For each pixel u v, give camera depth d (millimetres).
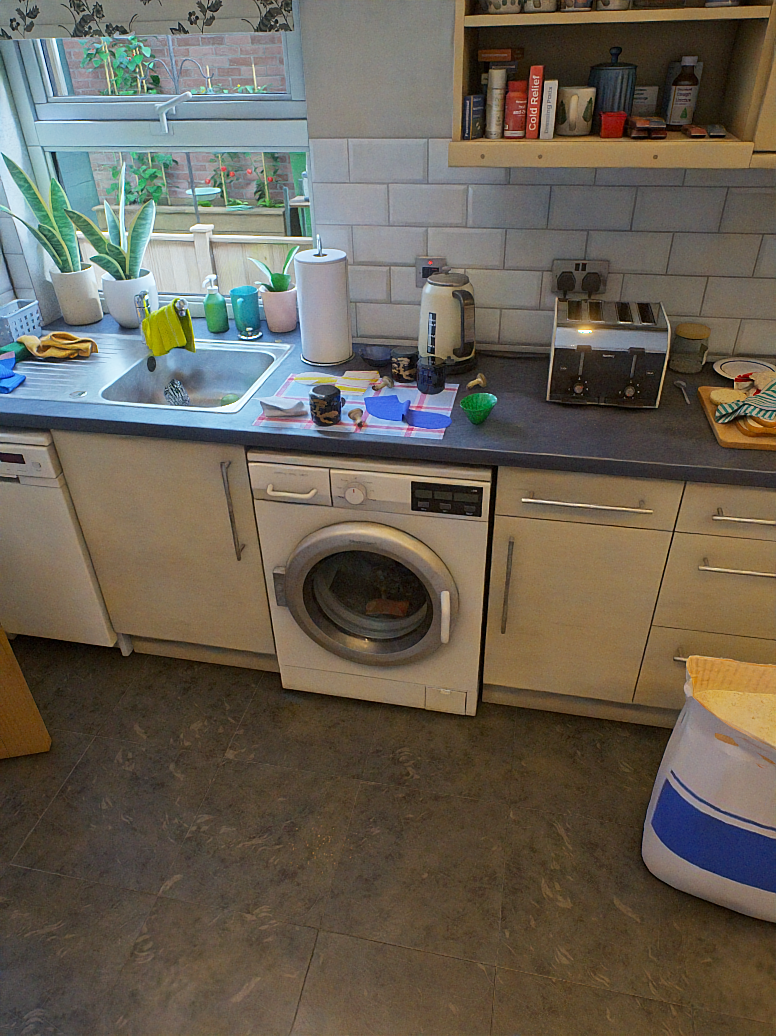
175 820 1861
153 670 2308
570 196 1832
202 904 1678
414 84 1773
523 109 1509
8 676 1870
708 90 1642
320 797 1907
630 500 1613
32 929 1639
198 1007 1499
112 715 2157
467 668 1993
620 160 1468
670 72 1608
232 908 1668
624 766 1966
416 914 1647
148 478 1868
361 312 2117
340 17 1728
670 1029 1447
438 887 1698
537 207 1862
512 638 1913
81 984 1541
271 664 2269
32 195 2138
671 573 1698
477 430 1673
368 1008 1490
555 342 1692
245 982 1537
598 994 1502
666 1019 1461
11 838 1829
